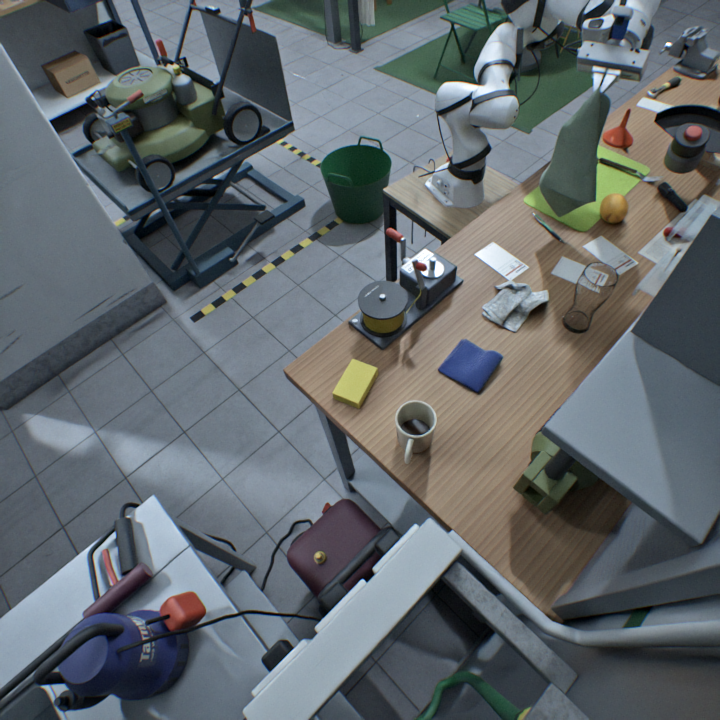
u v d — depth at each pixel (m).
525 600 0.584
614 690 0.425
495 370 1.045
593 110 0.987
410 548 0.590
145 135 2.052
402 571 0.575
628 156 1.459
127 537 0.951
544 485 0.776
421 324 1.130
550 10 1.224
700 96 1.647
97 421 2.051
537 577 0.803
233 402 2.067
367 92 3.525
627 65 0.923
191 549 0.960
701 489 0.439
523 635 0.556
